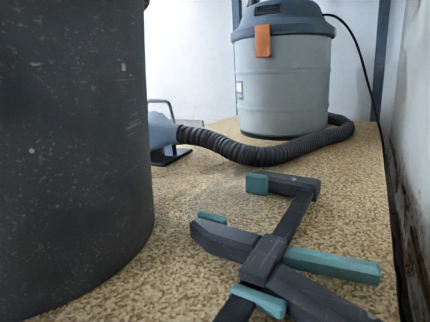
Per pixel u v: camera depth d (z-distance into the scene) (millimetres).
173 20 1214
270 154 467
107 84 195
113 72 199
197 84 1247
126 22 206
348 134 617
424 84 406
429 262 278
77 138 180
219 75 1175
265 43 582
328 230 283
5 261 167
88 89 180
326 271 206
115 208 221
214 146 494
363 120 923
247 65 650
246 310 171
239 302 178
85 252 202
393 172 672
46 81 156
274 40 589
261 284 188
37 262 178
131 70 223
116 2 191
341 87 931
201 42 1173
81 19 166
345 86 923
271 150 470
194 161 544
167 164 525
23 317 184
